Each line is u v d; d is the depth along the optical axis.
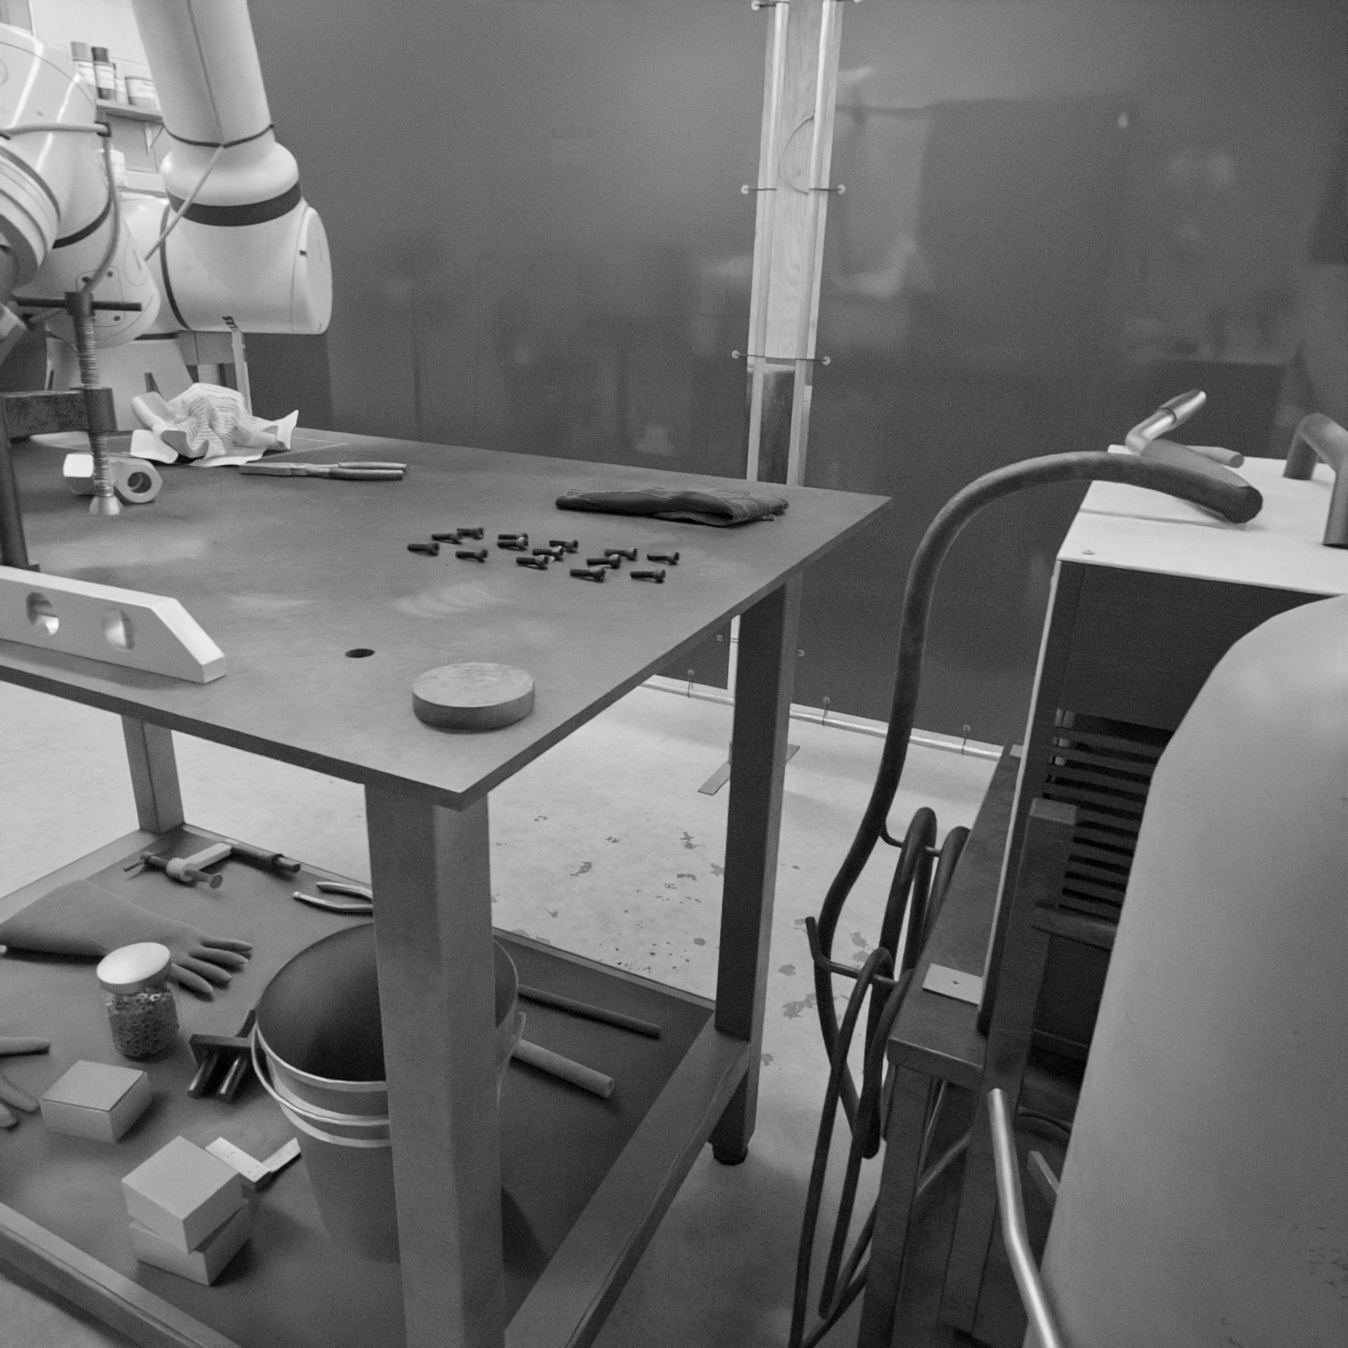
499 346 2.333
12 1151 1.037
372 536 0.835
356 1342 0.865
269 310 1.304
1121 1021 0.421
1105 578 0.555
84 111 0.779
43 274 0.825
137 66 4.169
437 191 2.280
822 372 2.034
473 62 2.150
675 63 1.973
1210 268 1.703
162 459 1.120
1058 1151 1.162
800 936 1.781
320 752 0.458
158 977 1.136
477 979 0.607
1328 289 1.643
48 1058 1.161
